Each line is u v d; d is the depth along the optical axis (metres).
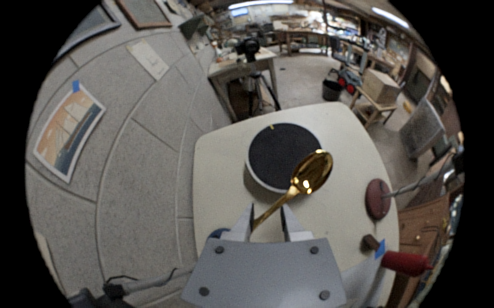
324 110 0.320
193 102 0.488
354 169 0.229
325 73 1.446
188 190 0.348
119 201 0.126
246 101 1.246
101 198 0.090
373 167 0.206
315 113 0.326
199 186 0.345
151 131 0.236
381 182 0.169
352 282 0.114
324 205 0.229
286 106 1.331
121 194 0.135
